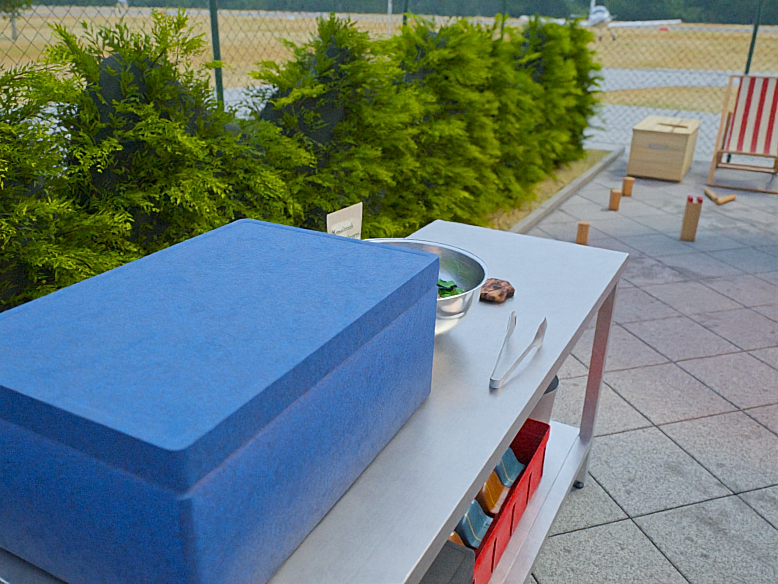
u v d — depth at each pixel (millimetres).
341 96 3012
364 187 3346
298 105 2953
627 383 2809
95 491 676
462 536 1601
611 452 2367
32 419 685
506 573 1588
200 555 653
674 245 4502
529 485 1765
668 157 6078
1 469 752
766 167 6530
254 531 734
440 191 4245
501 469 1809
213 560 674
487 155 4658
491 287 1591
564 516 2061
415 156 3860
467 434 1075
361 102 3314
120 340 791
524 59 5418
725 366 2964
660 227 4874
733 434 2485
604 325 1953
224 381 710
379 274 1004
